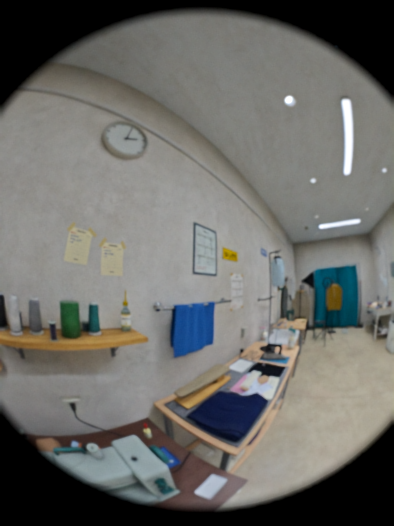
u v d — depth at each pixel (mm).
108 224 555
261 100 716
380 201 1379
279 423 793
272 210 2661
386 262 1863
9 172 178
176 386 693
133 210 649
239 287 1327
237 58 365
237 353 1228
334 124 663
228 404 500
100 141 495
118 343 390
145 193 703
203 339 790
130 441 169
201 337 786
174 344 642
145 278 671
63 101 256
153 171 745
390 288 1625
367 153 734
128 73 432
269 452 448
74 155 409
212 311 876
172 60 394
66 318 318
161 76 528
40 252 334
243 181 1749
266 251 2040
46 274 348
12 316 173
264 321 1806
